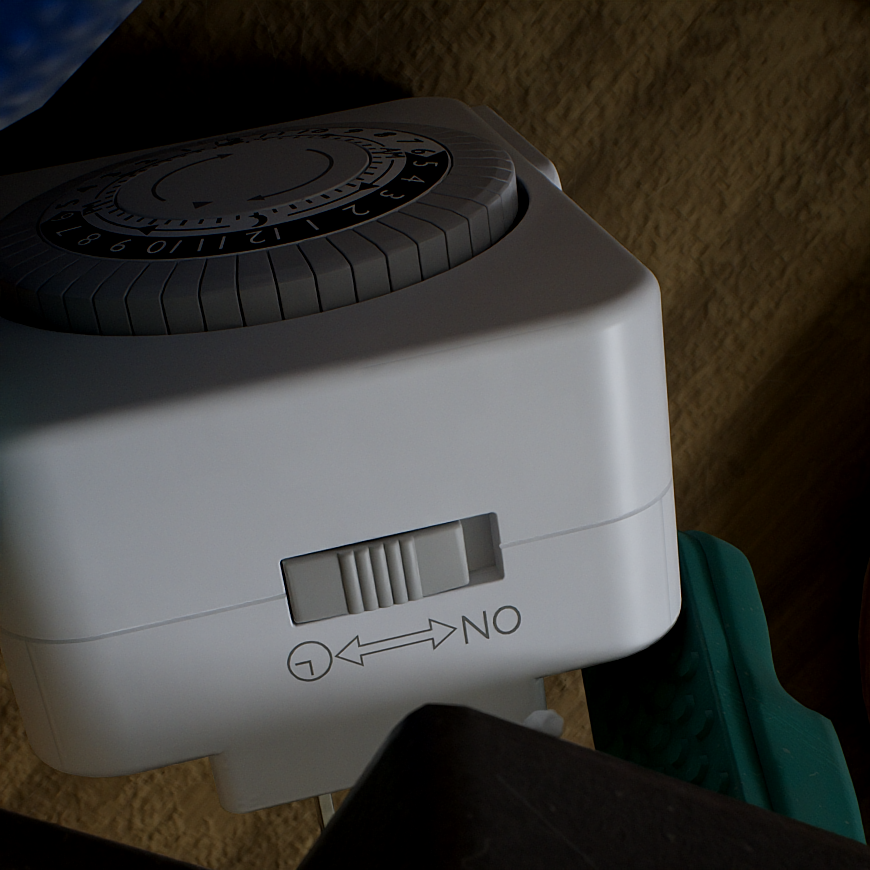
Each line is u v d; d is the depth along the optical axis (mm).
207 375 162
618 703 192
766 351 266
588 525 172
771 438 273
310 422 161
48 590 164
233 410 159
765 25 243
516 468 167
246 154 200
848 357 269
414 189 184
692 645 183
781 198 255
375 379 160
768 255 259
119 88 229
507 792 91
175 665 170
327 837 99
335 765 179
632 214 251
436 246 177
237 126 234
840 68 248
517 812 91
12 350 174
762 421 271
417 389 162
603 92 242
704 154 250
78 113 230
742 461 274
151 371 165
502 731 95
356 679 175
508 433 166
